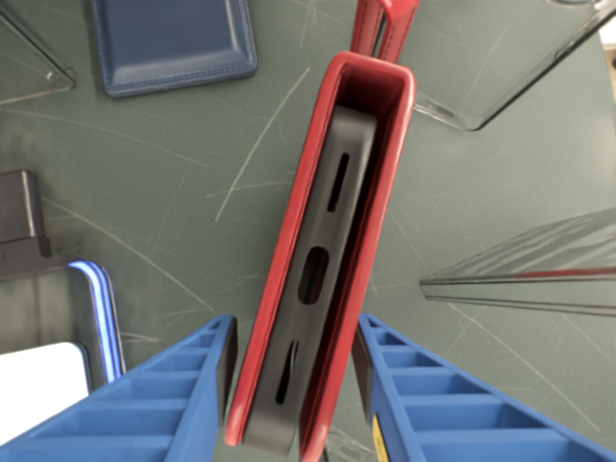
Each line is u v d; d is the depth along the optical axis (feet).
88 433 0.265
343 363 0.320
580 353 0.881
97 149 0.894
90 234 0.875
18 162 0.886
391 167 0.333
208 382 0.290
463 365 0.872
